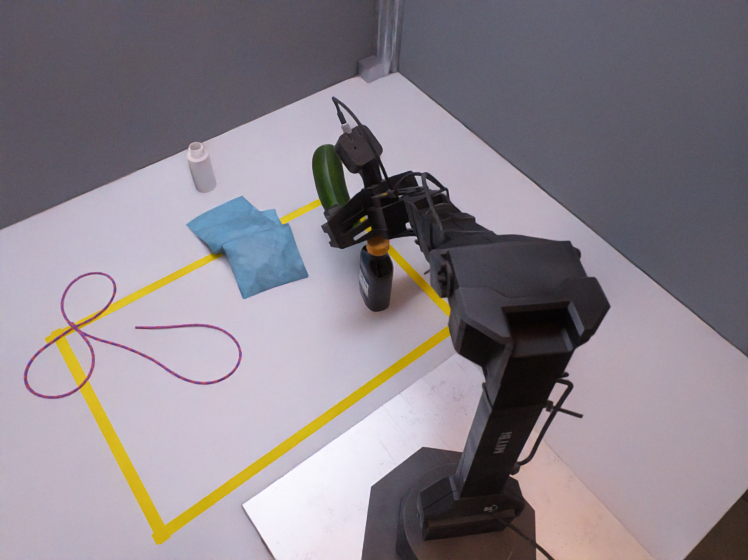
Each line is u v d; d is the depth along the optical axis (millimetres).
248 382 826
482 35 1000
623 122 858
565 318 375
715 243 833
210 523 718
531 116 1000
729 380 858
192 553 698
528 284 384
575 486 746
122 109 952
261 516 710
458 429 783
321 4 1056
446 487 556
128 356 842
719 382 856
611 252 988
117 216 989
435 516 561
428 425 784
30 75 827
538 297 372
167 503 729
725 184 777
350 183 1055
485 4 961
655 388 846
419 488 656
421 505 574
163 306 892
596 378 852
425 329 887
